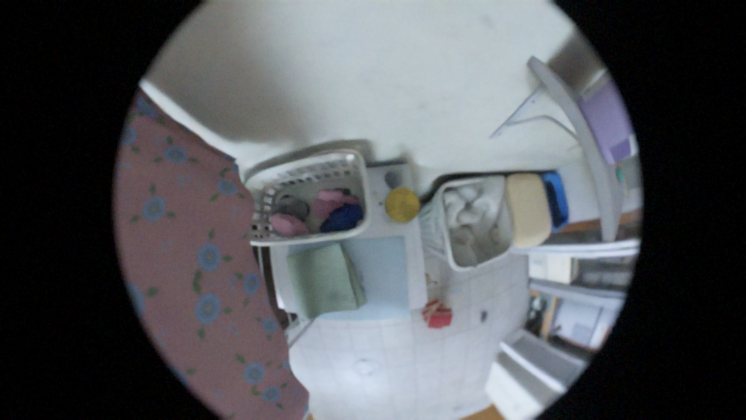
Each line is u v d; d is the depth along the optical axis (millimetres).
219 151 131
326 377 759
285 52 89
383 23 79
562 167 507
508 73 113
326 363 805
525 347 515
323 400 652
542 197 475
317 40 87
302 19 60
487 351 772
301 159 263
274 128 198
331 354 833
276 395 62
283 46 81
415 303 308
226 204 129
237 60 69
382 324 904
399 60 125
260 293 146
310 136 244
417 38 95
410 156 377
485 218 551
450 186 541
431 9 60
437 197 518
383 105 199
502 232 519
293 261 282
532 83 111
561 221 507
